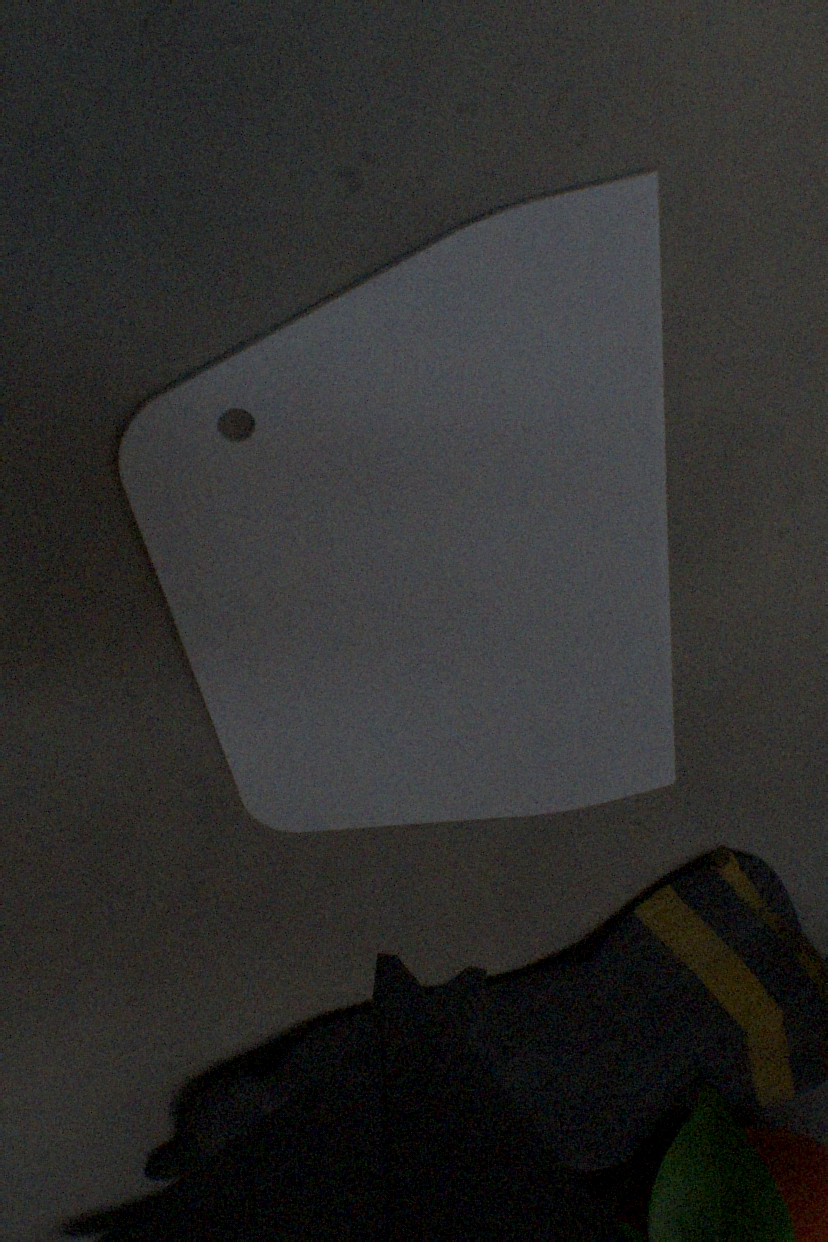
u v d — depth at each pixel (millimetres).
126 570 233
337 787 278
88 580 233
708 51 197
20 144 183
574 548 250
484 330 216
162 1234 62
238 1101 331
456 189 202
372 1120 76
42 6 173
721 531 259
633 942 335
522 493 239
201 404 213
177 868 286
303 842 290
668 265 218
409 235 205
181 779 269
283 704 259
